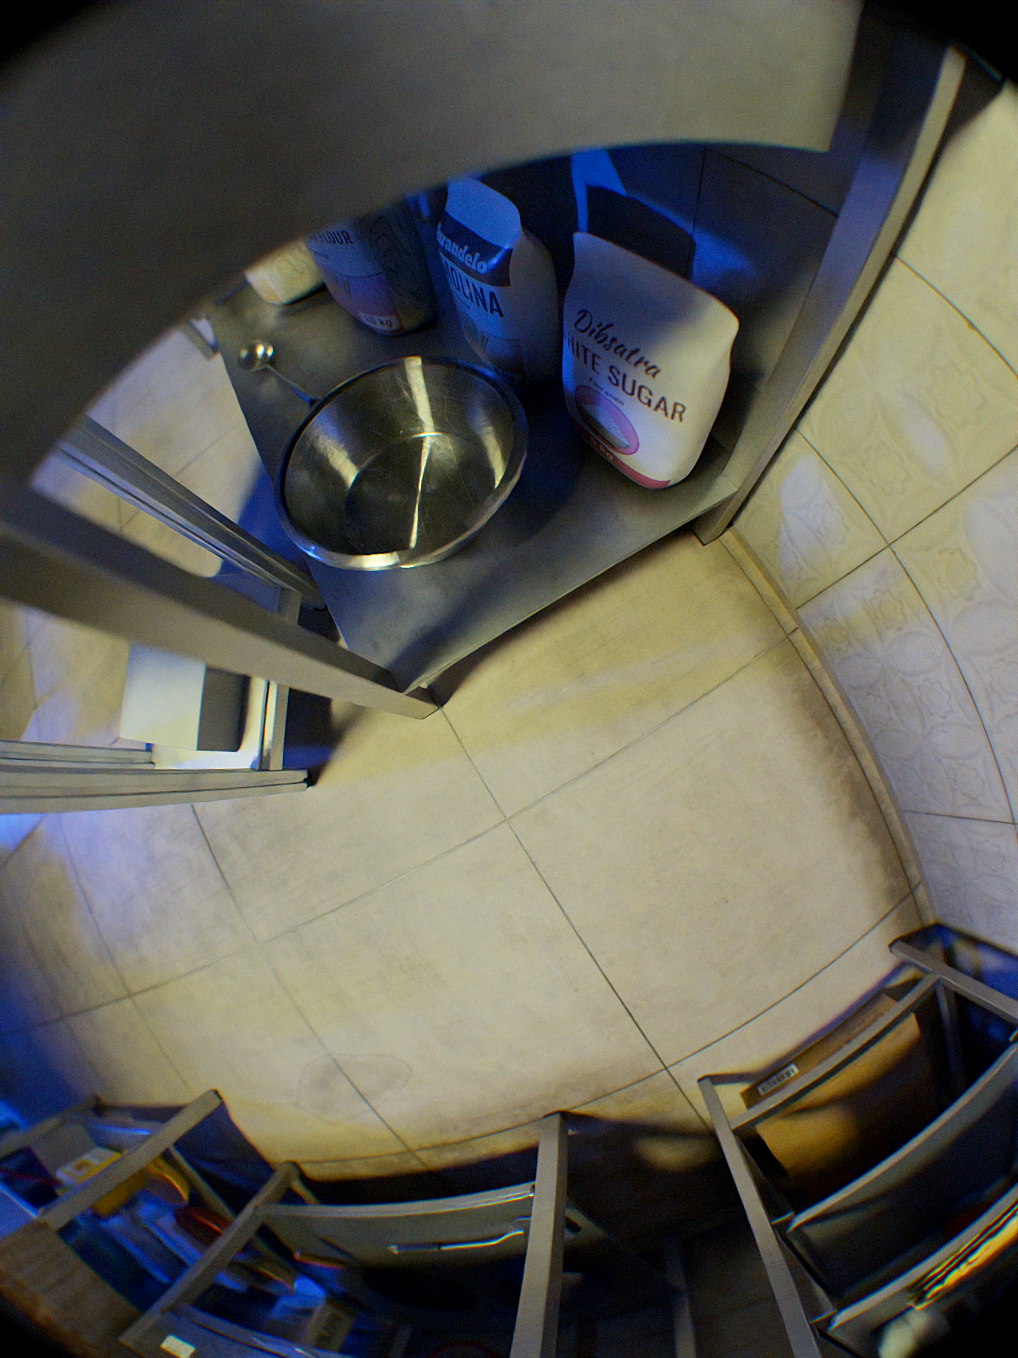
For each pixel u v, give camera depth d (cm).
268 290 70.0
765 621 72.3
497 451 58.4
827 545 53.9
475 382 52.5
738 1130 43.3
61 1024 83.6
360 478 65.4
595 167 35.5
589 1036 66.0
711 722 71.5
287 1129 69.6
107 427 114.4
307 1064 72.0
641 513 57.9
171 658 60.7
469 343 63.1
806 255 25.3
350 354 71.2
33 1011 86.6
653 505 57.9
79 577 14.9
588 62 5.6
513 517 60.5
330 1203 64.0
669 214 34.9
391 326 64.3
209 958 78.7
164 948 80.7
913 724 51.7
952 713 42.2
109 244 6.6
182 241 8.3
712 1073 60.5
